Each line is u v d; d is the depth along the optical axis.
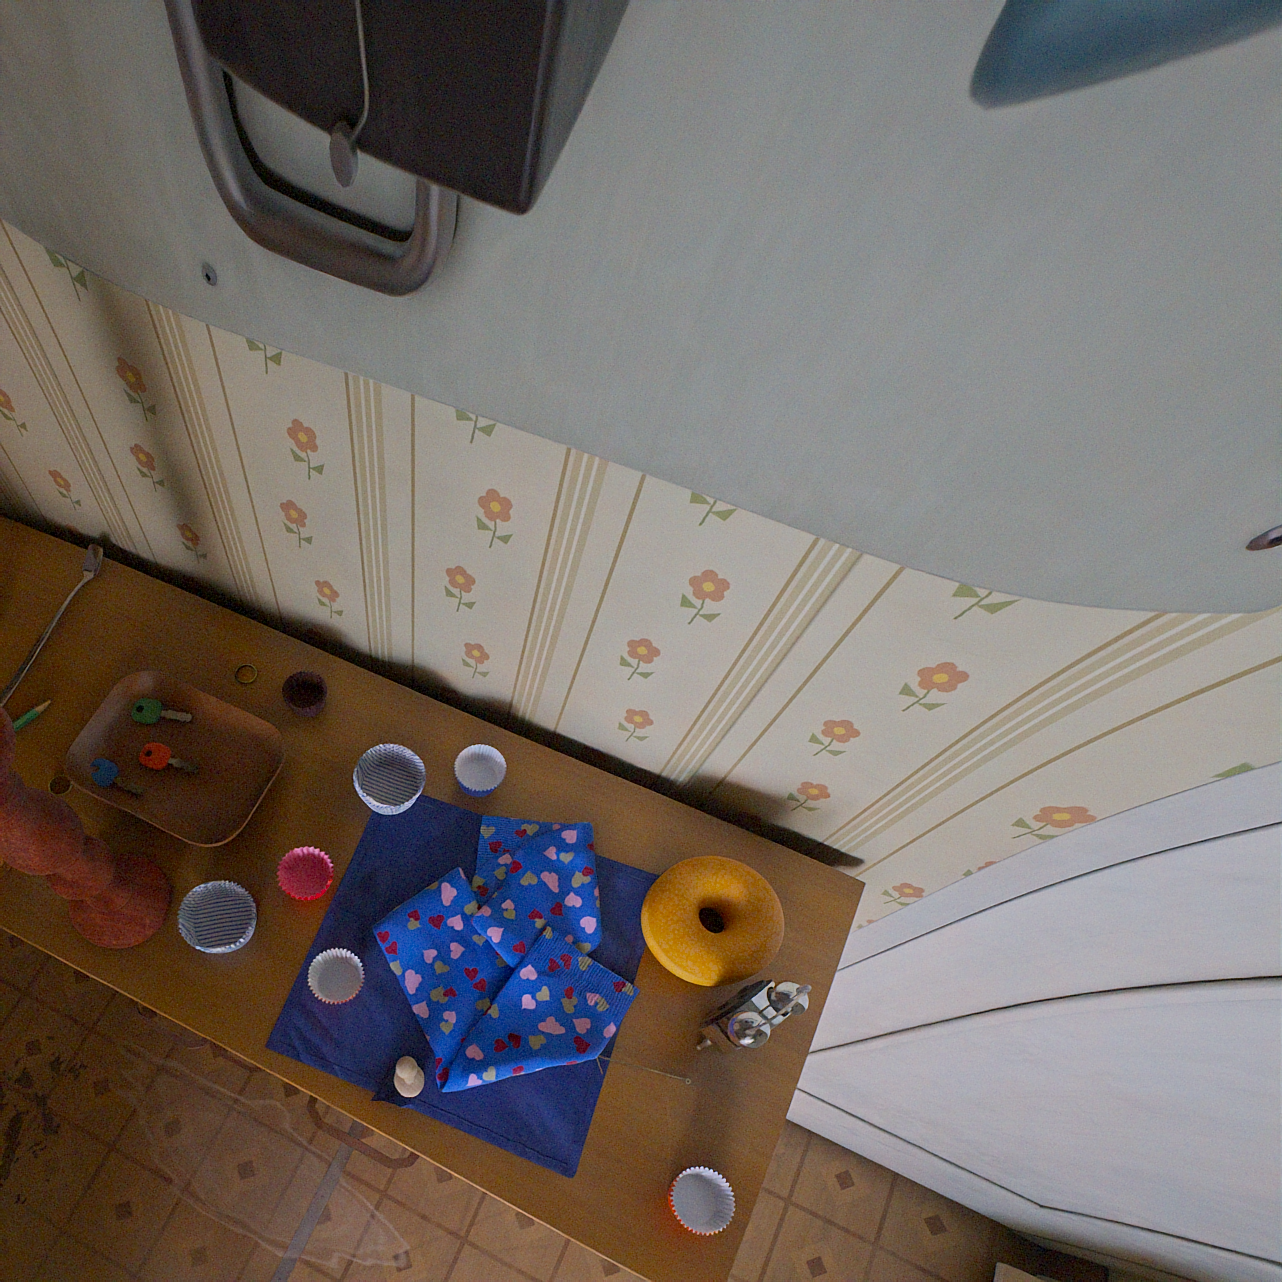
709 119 0.244
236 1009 0.519
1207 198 0.237
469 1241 1.242
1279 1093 0.593
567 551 0.426
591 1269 1.223
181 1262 1.245
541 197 0.270
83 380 0.490
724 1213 0.456
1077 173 0.236
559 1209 0.471
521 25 0.201
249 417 0.450
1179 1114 0.670
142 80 0.317
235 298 0.359
